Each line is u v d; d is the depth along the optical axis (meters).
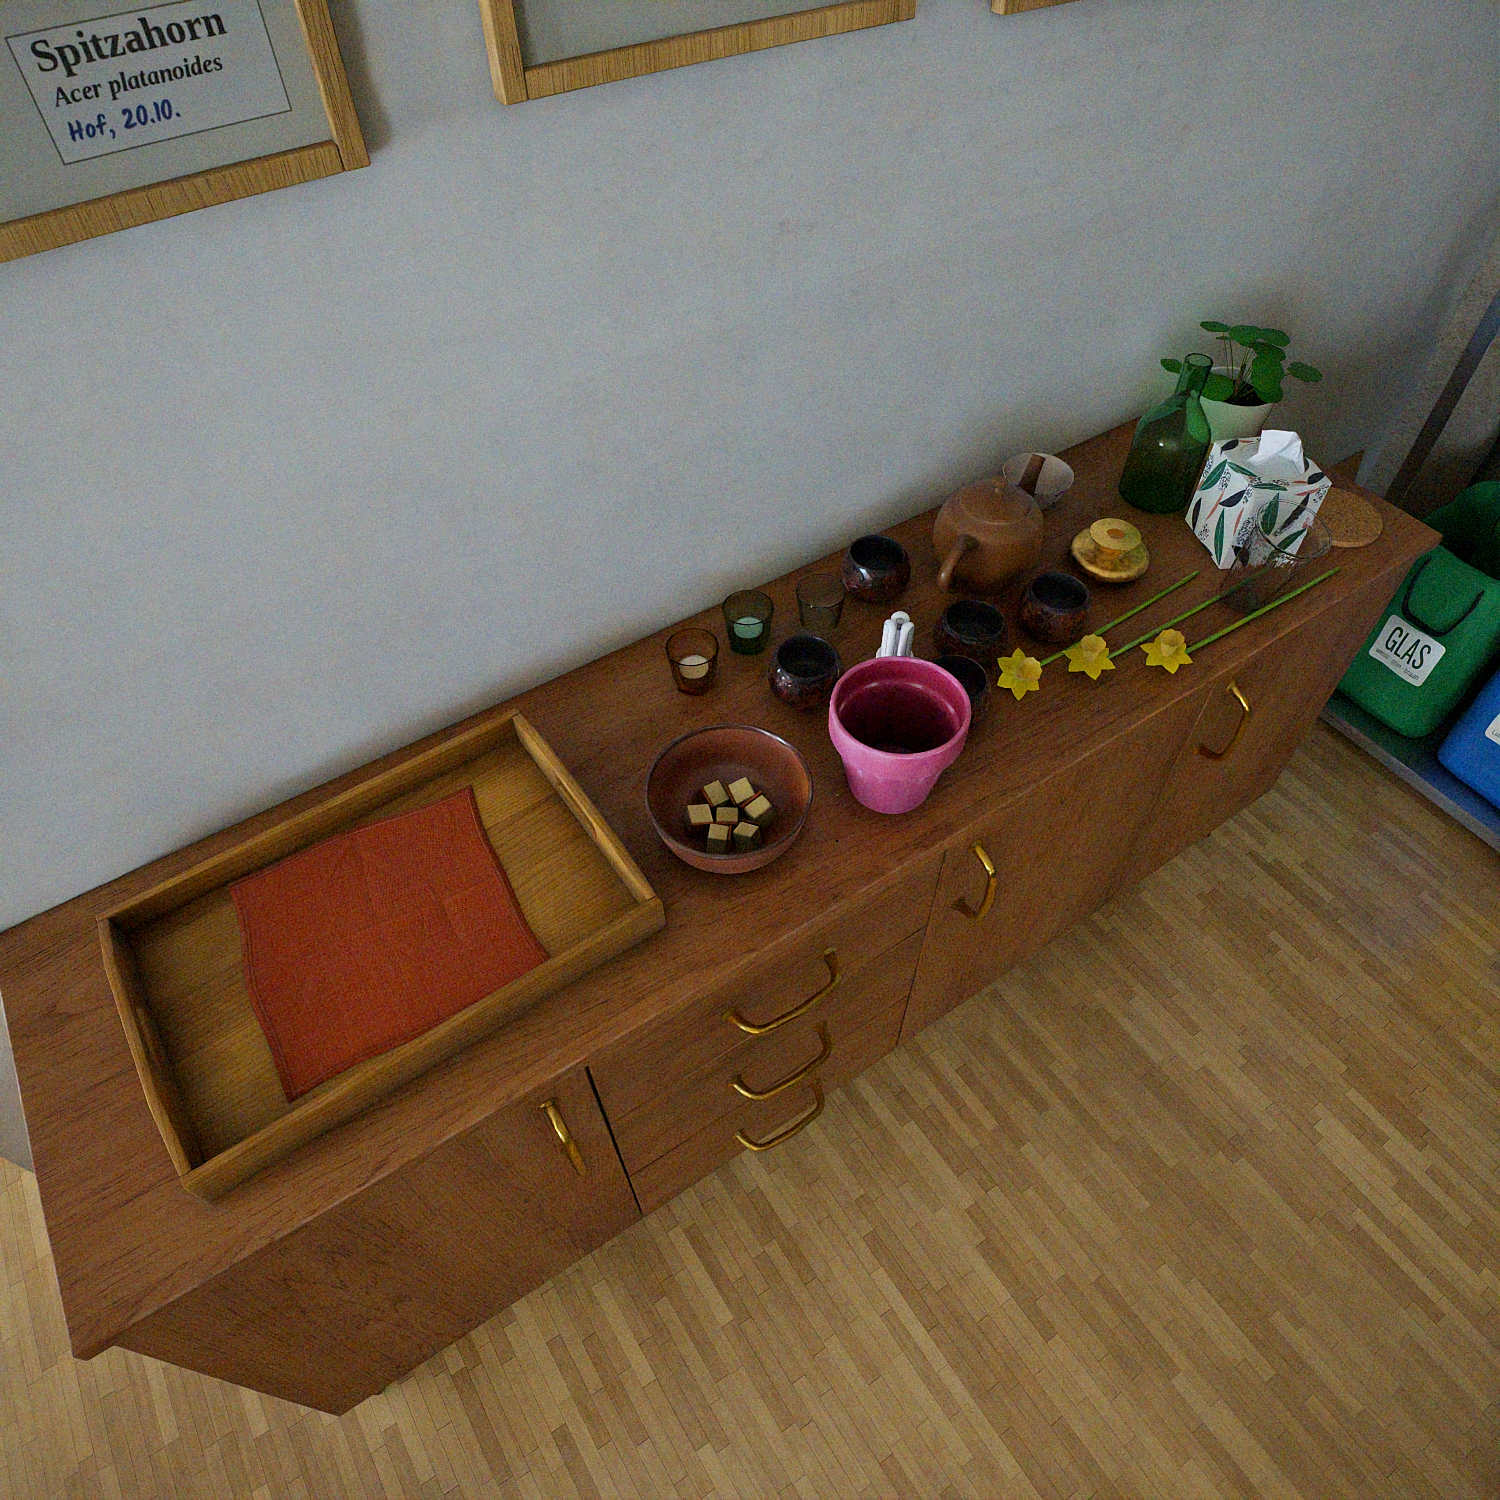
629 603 1.193
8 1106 1.150
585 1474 1.339
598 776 1.103
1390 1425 1.355
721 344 1.020
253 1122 0.852
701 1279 1.497
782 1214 1.556
